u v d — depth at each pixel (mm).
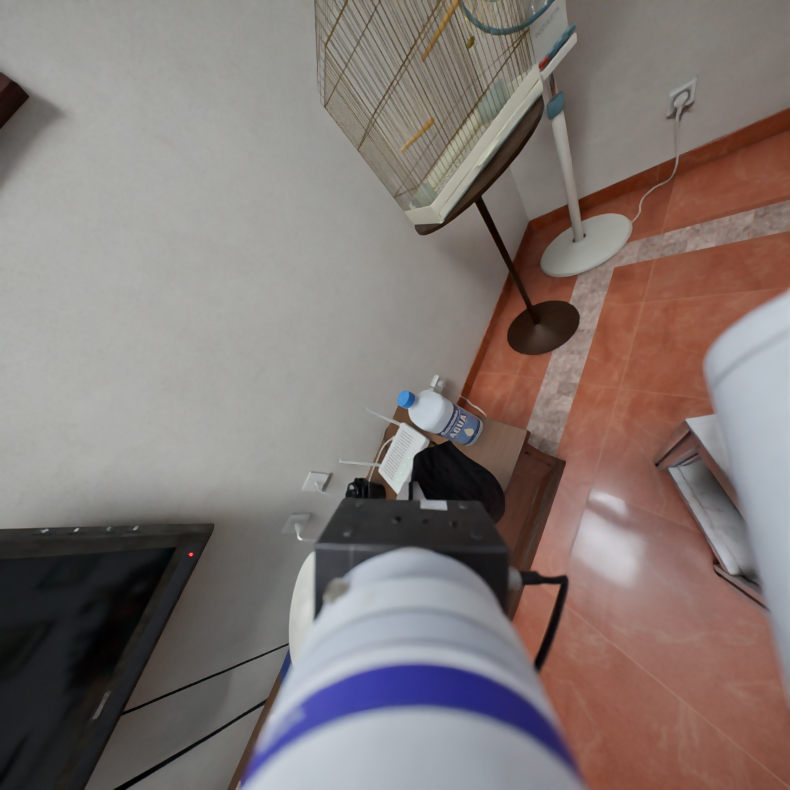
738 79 652
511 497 542
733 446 67
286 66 489
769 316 58
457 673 51
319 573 116
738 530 411
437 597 70
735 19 575
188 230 440
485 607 74
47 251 340
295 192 548
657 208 891
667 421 633
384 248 740
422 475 265
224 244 480
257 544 638
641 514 597
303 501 710
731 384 67
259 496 620
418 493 217
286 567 710
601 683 525
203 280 469
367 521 140
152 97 378
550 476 722
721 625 449
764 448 56
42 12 300
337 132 583
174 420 477
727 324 622
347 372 734
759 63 616
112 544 361
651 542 564
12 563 297
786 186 641
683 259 760
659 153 864
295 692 55
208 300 480
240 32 432
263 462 612
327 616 74
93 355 389
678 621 487
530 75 408
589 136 903
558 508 736
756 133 720
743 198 704
